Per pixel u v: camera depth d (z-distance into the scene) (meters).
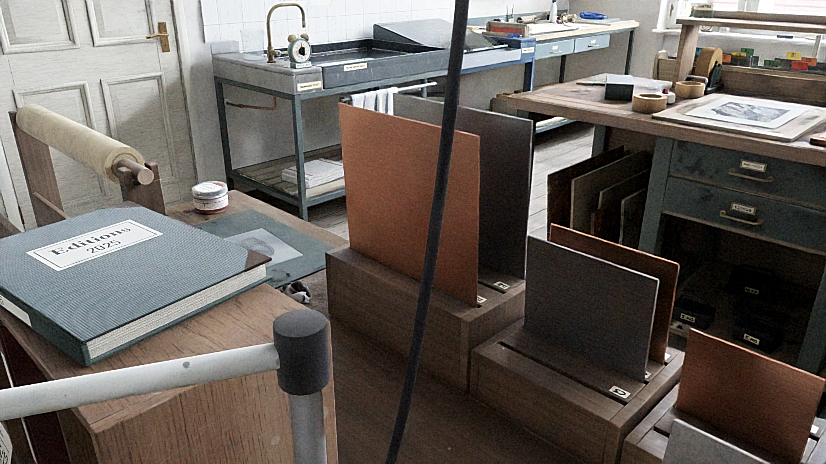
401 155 0.965
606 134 2.907
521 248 1.020
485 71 5.209
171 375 0.346
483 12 4.981
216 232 1.528
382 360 1.049
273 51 3.110
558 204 2.504
